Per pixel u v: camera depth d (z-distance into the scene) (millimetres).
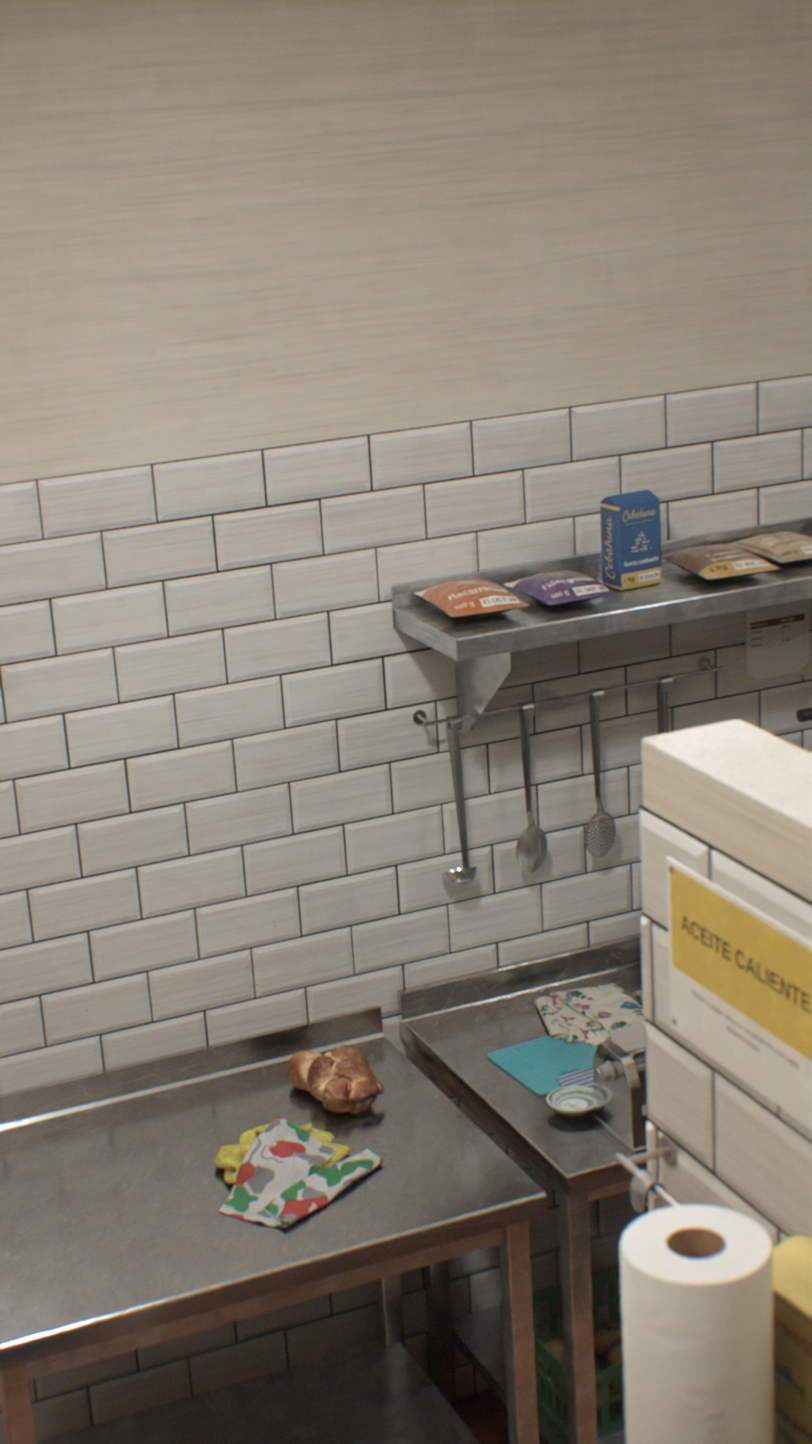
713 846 1778
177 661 3779
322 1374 4184
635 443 4022
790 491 4184
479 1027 4090
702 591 3865
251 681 3848
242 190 3607
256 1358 4237
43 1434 4093
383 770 3998
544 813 4161
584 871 4237
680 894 1826
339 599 3870
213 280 3629
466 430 3879
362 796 3995
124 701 3765
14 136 3438
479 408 3886
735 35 3887
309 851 3983
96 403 3607
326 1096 3808
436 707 4011
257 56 3557
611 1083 3615
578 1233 3600
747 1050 1767
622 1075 3570
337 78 3620
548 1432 3987
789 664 4290
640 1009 4065
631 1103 3561
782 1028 1708
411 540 3898
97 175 3506
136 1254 3426
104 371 3598
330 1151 3658
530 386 3914
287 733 3902
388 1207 3514
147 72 3494
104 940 3867
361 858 4029
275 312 3687
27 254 3496
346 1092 3811
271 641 3840
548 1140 3652
